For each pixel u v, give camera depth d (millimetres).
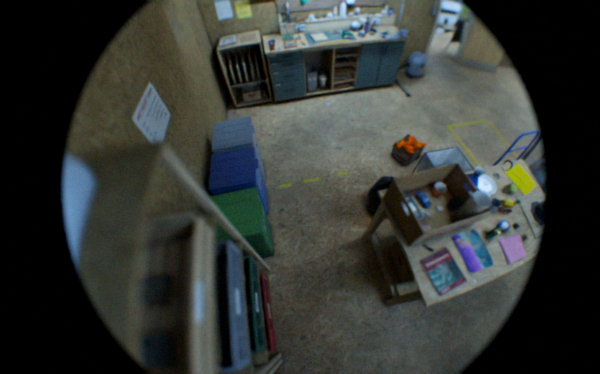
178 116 1700
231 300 947
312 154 2930
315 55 3573
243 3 2721
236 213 1677
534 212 1339
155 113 1346
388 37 2893
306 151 2966
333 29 3154
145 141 1197
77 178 426
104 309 362
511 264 1183
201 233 792
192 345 555
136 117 1131
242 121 2280
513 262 1188
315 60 3650
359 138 3049
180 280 793
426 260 1246
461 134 3015
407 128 3119
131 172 560
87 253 431
